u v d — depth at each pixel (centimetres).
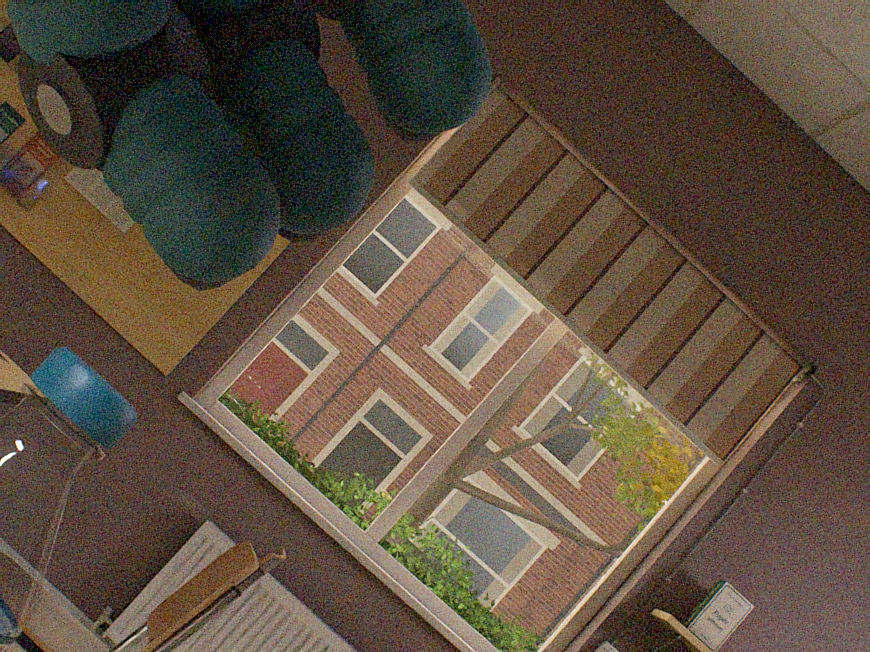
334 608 473.0
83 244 471.0
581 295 493.3
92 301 469.9
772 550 490.9
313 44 13.5
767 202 500.2
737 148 500.5
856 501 495.6
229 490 472.2
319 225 13.3
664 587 485.7
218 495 471.6
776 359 500.0
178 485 470.4
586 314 493.0
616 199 498.1
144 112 11.7
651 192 495.8
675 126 498.6
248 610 461.6
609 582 497.9
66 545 464.9
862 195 504.4
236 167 11.8
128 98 11.7
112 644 463.0
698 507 491.6
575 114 494.9
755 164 500.8
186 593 226.3
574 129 494.5
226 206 11.7
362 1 13.6
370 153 13.5
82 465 467.5
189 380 473.5
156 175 11.7
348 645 463.5
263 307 478.0
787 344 501.9
